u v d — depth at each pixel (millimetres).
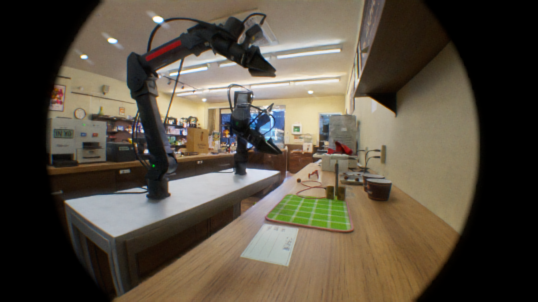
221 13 2342
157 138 550
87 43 2761
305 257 321
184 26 2614
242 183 816
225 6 2203
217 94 6697
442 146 493
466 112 367
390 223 457
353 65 3184
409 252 316
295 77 4764
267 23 2550
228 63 3883
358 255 322
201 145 2218
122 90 5076
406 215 506
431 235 371
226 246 352
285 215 510
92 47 2946
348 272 275
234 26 539
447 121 465
